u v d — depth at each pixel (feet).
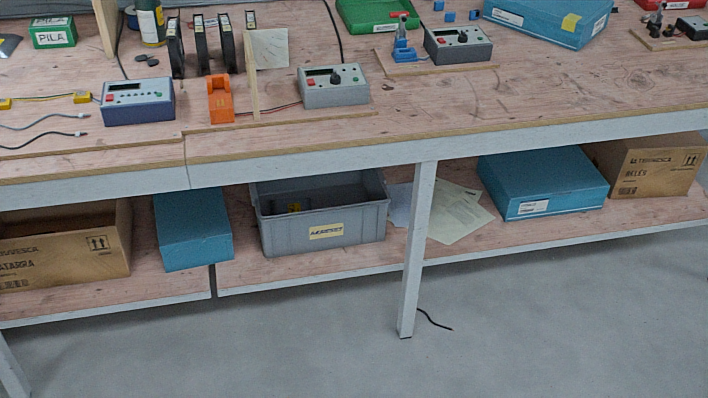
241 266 6.097
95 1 4.995
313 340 6.355
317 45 5.604
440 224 6.600
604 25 5.955
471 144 4.857
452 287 6.925
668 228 6.746
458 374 6.109
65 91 4.868
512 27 5.926
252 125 4.632
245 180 4.609
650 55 5.640
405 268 5.790
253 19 5.080
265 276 6.011
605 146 7.015
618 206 6.903
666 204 6.950
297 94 4.929
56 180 4.261
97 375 5.989
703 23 5.835
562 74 5.348
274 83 5.039
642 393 6.010
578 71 5.393
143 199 6.770
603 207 6.884
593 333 6.517
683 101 5.084
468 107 4.931
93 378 5.964
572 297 6.867
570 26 5.553
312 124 4.701
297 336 6.385
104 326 6.410
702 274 7.173
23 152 4.294
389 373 6.095
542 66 5.439
